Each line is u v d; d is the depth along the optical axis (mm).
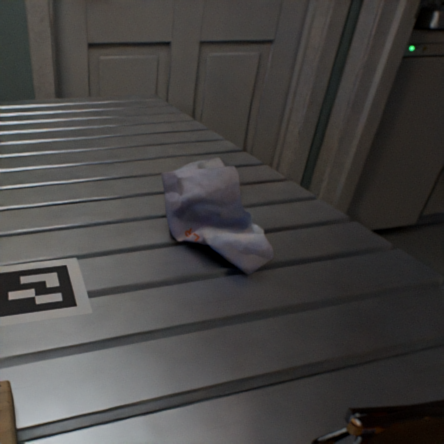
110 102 901
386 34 1243
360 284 359
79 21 1148
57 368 277
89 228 435
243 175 561
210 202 376
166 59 1278
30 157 609
